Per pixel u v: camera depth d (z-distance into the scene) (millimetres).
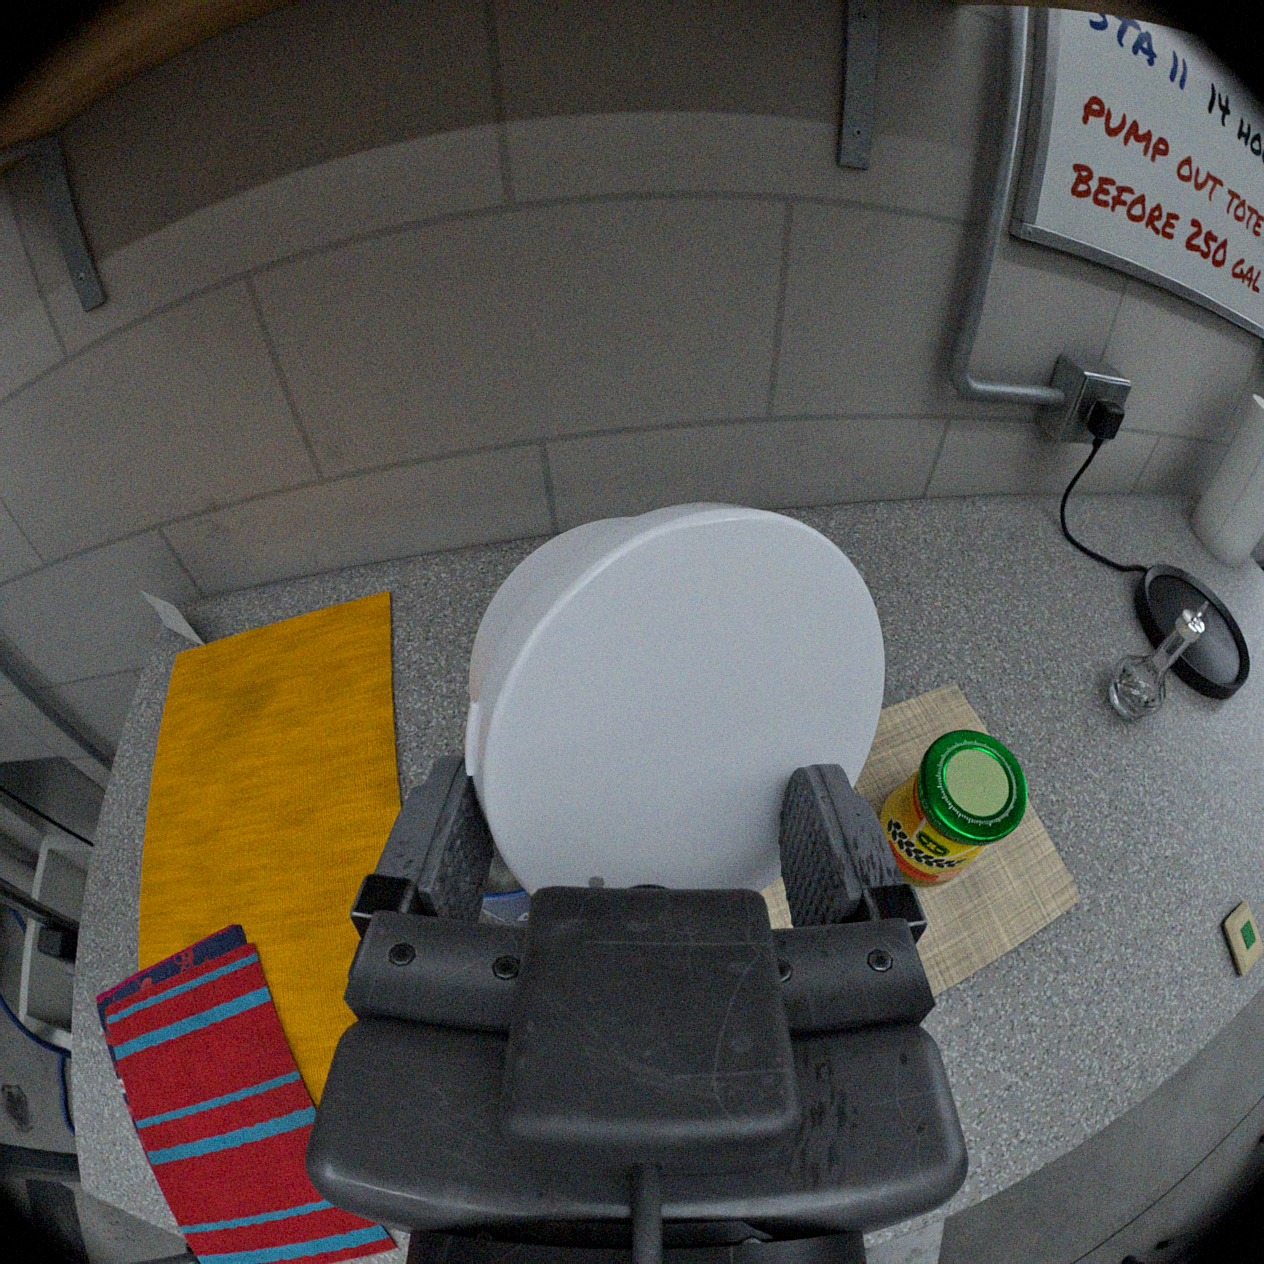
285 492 472
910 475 569
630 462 518
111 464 392
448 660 474
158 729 433
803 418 502
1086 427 474
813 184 332
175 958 300
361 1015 76
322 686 456
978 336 439
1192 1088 661
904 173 320
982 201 333
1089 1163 646
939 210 344
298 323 358
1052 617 479
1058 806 362
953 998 289
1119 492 620
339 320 366
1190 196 266
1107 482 603
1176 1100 660
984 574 517
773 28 231
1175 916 286
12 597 459
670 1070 51
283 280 328
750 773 148
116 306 289
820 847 122
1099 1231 500
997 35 205
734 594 130
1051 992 277
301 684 457
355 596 526
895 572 520
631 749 129
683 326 421
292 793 393
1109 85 203
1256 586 502
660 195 334
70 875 1018
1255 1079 573
